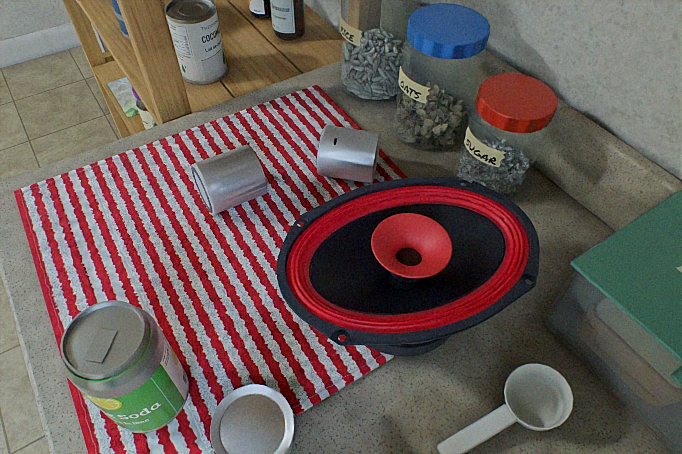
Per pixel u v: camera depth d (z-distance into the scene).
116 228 0.547
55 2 2.241
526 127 0.490
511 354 0.465
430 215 0.465
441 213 0.464
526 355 0.464
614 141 0.519
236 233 0.545
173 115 0.693
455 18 0.552
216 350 0.459
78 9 1.325
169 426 0.415
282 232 0.546
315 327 0.376
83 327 0.341
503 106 0.495
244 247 0.533
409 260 0.430
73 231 0.543
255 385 0.368
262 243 0.536
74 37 2.374
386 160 0.620
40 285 0.500
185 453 0.402
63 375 0.446
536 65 0.593
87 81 2.232
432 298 0.417
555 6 0.539
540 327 0.483
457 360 0.460
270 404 0.364
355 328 0.377
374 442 0.414
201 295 0.495
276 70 0.831
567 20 0.534
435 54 0.531
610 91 0.527
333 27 0.955
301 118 0.669
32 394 1.346
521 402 0.434
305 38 0.894
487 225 0.452
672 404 0.437
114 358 0.328
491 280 0.411
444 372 0.453
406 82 0.580
